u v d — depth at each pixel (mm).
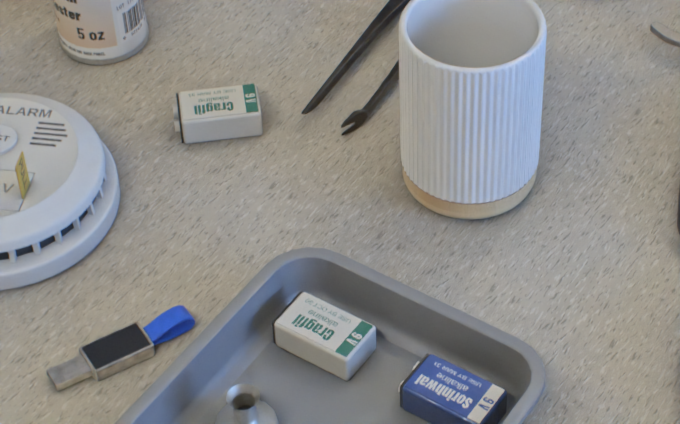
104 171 938
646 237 942
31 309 906
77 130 945
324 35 1056
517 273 924
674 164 981
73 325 898
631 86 1026
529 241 940
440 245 938
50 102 964
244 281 920
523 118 908
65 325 898
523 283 919
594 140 994
